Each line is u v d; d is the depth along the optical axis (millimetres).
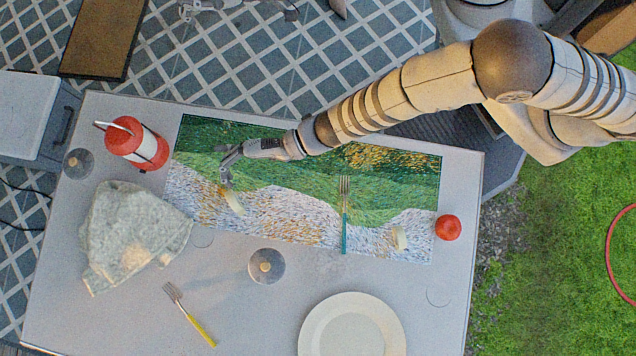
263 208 915
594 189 1652
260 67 1763
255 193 923
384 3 1837
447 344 853
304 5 1832
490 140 1421
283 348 851
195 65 1766
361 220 910
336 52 1779
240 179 930
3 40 1808
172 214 891
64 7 1843
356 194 923
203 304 870
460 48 455
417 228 906
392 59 1773
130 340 851
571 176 1664
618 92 490
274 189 925
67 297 870
